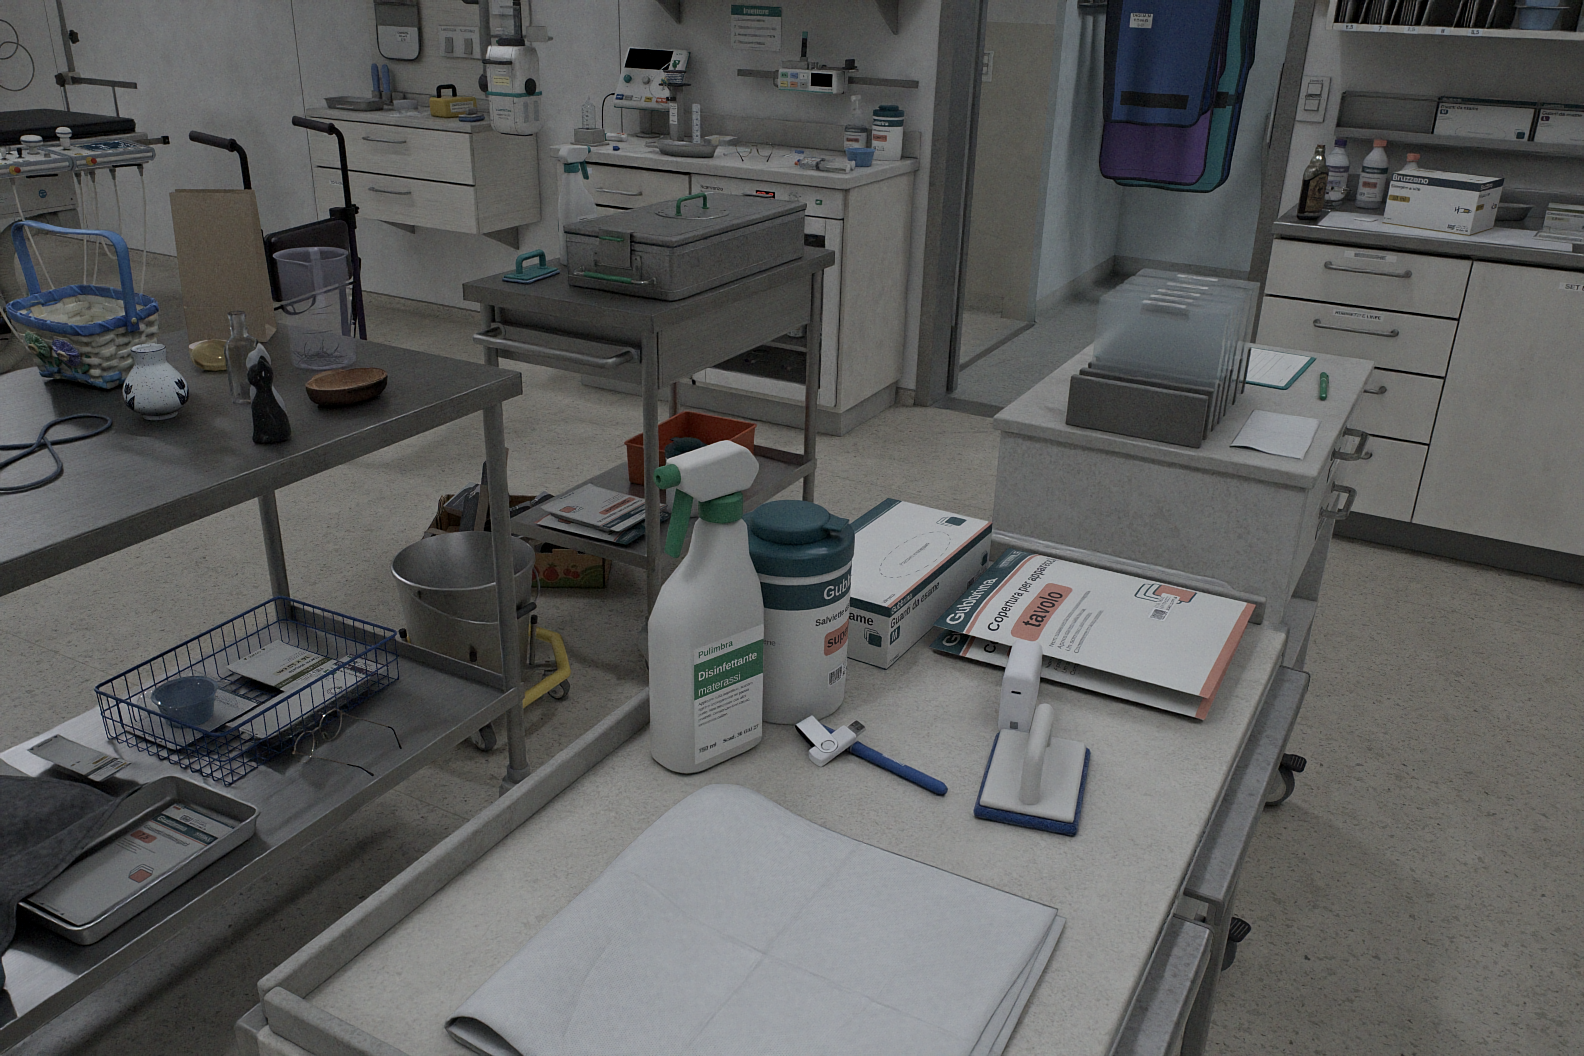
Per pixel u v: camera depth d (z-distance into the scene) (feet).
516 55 15.276
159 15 20.178
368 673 7.565
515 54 15.276
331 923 7.198
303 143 19.618
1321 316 11.704
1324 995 6.873
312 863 7.669
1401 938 7.297
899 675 3.944
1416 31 11.379
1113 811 3.329
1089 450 6.183
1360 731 9.302
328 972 2.707
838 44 14.940
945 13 14.195
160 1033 6.437
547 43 16.871
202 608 10.612
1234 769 3.670
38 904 5.758
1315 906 7.532
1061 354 18.330
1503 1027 6.693
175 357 6.894
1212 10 17.887
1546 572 11.782
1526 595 11.446
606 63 16.540
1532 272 10.781
